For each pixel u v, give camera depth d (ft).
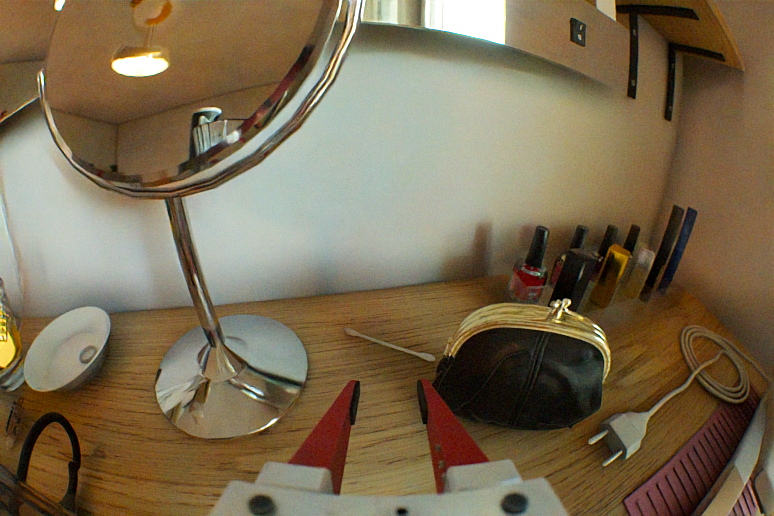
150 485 0.374
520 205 0.929
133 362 0.629
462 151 0.795
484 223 0.936
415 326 0.811
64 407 0.449
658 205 1.115
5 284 0.599
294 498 0.177
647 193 1.049
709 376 0.488
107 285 0.753
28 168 0.478
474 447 0.279
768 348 0.406
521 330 0.433
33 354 0.490
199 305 0.525
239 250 0.811
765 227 0.447
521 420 0.480
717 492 0.172
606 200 1.006
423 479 0.453
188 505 0.364
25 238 0.570
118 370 0.596
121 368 0.604
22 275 0.619
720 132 0.613
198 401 0.530
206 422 0.501
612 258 0.677
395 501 0.176
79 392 0.503
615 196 1.007
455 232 0.931
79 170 0.358
